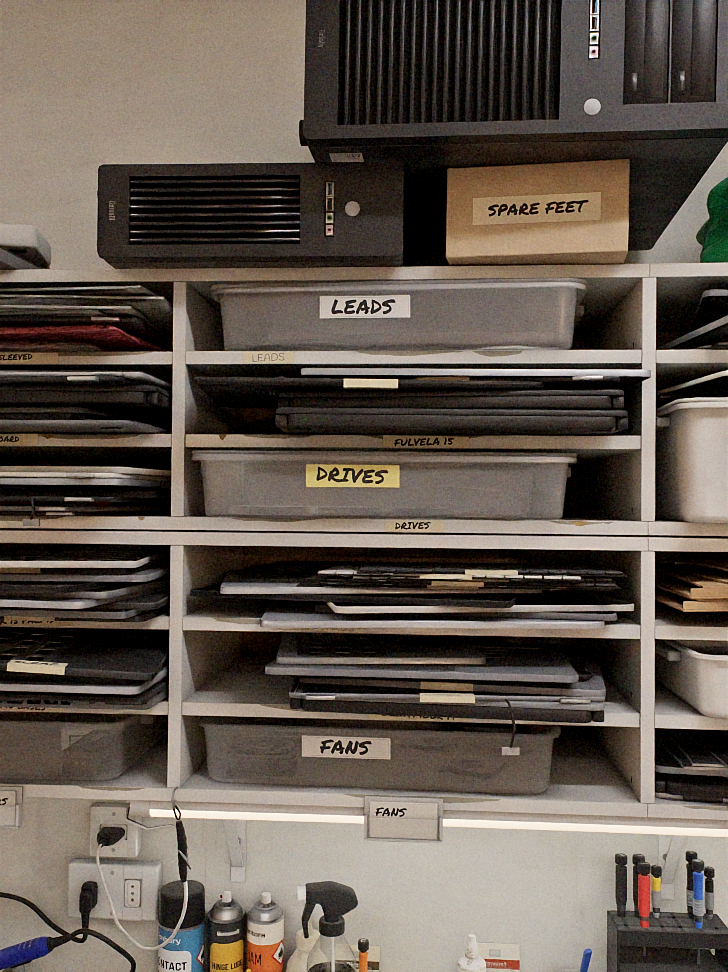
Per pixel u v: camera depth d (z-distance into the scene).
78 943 1.409
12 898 1.398
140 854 1.404
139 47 1.422
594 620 1.006
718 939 1.247
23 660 0.966
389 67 0.943
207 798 1.055
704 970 1.264
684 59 0.910
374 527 1.046
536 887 1.361
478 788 1.067
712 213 1.175
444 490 1.035
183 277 1.066
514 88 0.929
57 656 1.003
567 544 1.030
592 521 1.029
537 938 1.360
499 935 1.364
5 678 0.979
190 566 1.094
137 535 1.066
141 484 1.077
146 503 1.406
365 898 1.379
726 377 1.000
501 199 1.008
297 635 1.222
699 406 0.975
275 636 1.389
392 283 1.067
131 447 1.081
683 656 1.065
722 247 1.122
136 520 1.066
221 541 1.059
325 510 1.065
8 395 0.999
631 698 1.069
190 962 1.333
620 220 0.984
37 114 1.433
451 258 1.022
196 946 1.339
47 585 1.001
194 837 1.398
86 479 1.020
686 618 1.091
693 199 1.359
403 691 1.016
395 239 1.004
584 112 0.918
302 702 1.013
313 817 1.052
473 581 1.027
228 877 1.394
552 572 1.017
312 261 1.033
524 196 1.003
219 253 1.014
